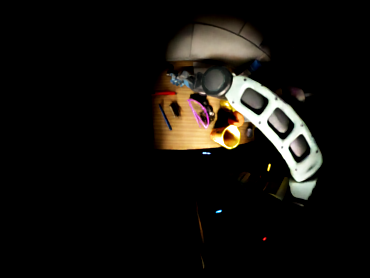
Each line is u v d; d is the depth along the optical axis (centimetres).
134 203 86.8
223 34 11.4
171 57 29.1
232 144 22.7
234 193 128.1
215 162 59.2
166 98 32.0
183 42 19.1
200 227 13.4
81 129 27.1
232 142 23.6
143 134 31.3
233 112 28.3
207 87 13.4
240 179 27.9
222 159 55.9
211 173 59.8
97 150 49.9
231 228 44.9
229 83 9.8
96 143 49.7
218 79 10.8
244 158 127.1
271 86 33.4
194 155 58.9
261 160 105.9
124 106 30.5
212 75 11.4
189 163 63.1
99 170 45.2
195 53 26.6
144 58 25.3
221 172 47.2
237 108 10.5
